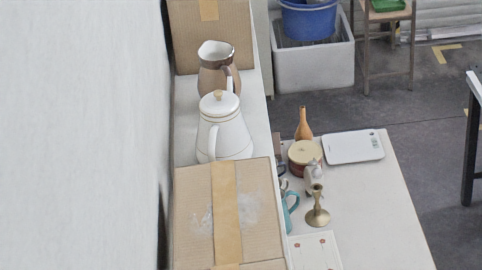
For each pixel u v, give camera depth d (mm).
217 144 1727
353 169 2848
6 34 605
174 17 2042
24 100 637
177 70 2127
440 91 4725
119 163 1097
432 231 3758
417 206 3905
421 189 4008
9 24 616
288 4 4558
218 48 1974
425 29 5202
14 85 613
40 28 716
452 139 4337
